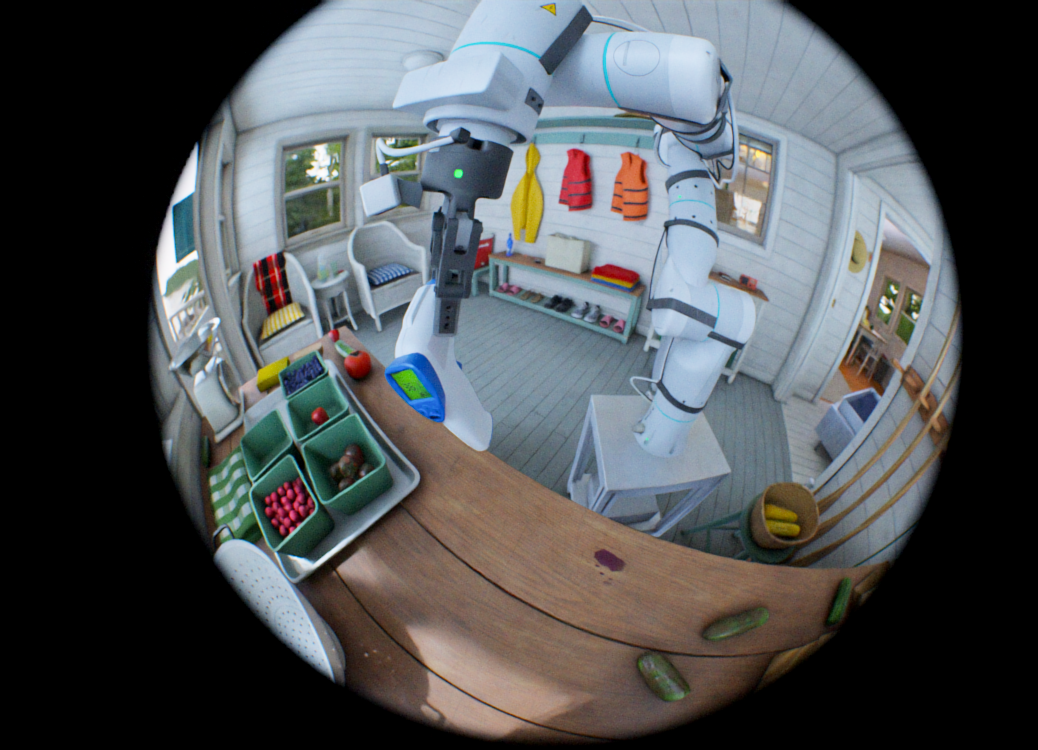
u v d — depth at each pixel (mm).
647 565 225
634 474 543
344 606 99
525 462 1197
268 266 1146
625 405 745
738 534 744
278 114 506
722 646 86
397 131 1777
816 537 394
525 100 137
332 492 222
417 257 2245
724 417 1515
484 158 159
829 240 1090
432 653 93
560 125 1843
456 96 106
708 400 1666
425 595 163
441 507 277
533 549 246
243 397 278
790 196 1187
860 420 773
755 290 1568
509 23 84
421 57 740
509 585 200
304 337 1344
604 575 217
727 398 1687
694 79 107
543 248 2590
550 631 149
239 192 610
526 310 2622
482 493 308
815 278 1304
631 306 2065
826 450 1103
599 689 70
